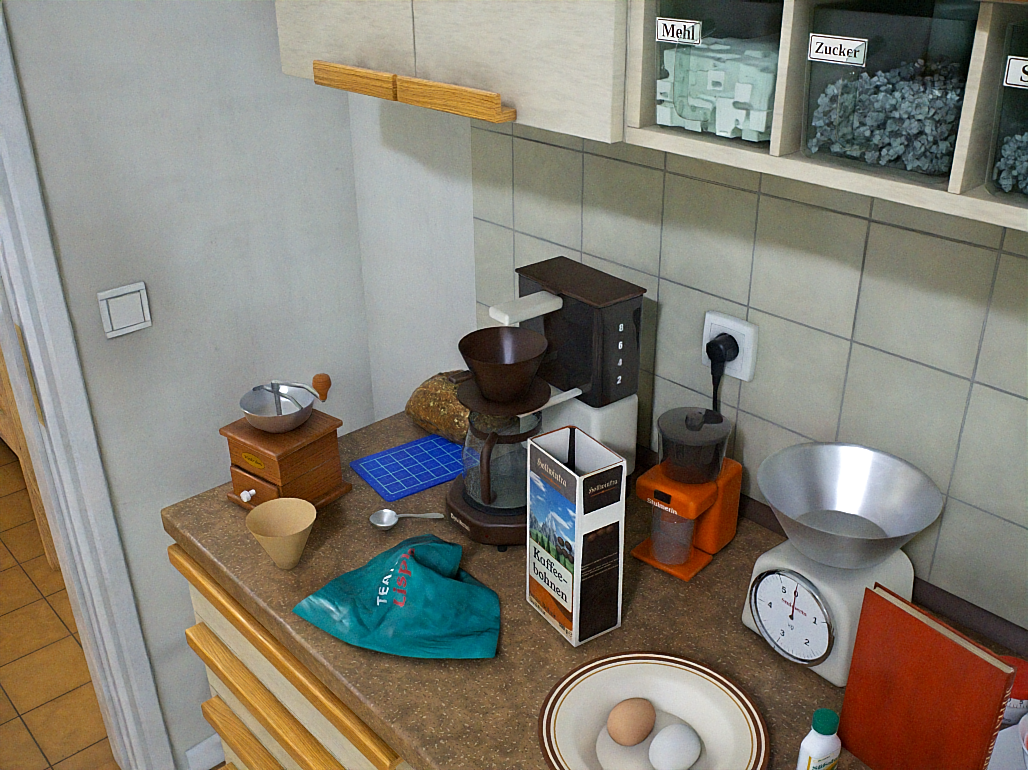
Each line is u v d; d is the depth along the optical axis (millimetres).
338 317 1963
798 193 1173
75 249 1565
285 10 1272
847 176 781
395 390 2014
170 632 1935
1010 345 1038
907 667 906
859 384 1193
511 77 1001
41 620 2542
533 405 1267
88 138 1522
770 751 1004
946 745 891
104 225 1584
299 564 1298
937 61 894
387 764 1059
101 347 1649
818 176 800
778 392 1289
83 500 1703
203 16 1581
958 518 1148
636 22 887
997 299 1033
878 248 1118
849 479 1142
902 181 752
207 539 1351
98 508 1724
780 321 1251
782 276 1227
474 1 1006
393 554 1287
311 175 1815
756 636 1161
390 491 1448
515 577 1268
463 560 1302
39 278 1526
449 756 1005
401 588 1187
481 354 1316
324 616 1190
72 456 1663
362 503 1426
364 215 1895
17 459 3279
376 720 1068
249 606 1258
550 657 1135
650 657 1080
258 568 1291
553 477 1089
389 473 1493
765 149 847
